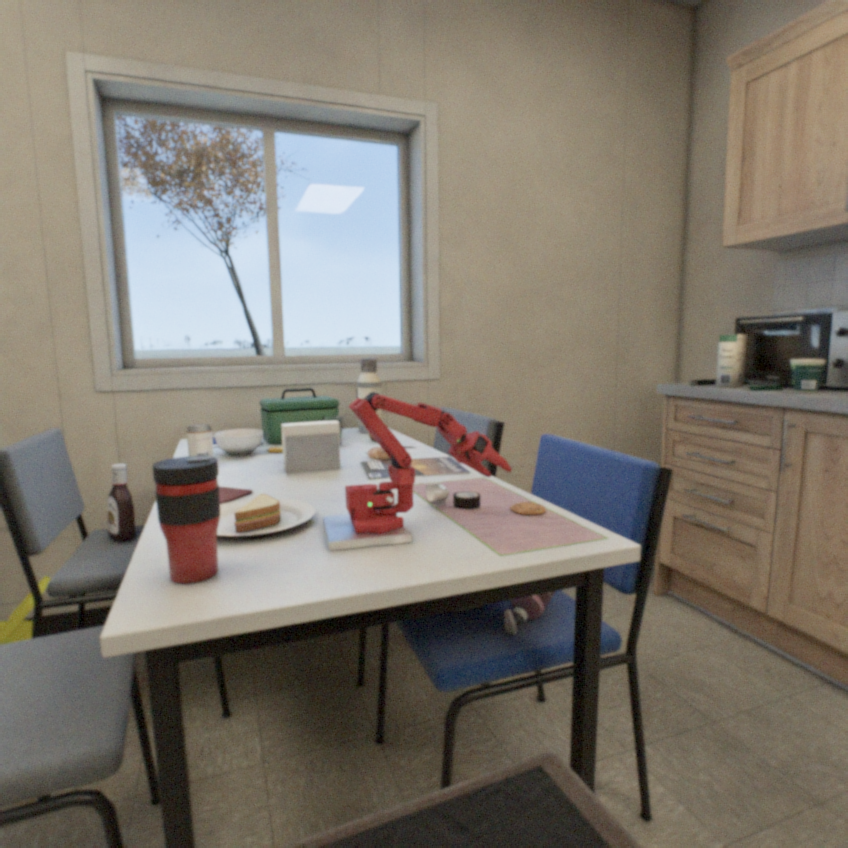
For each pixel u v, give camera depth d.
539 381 2.614
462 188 2.354
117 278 2.090
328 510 1.129
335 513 1.109
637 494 1.138
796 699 1.636
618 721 1.557
